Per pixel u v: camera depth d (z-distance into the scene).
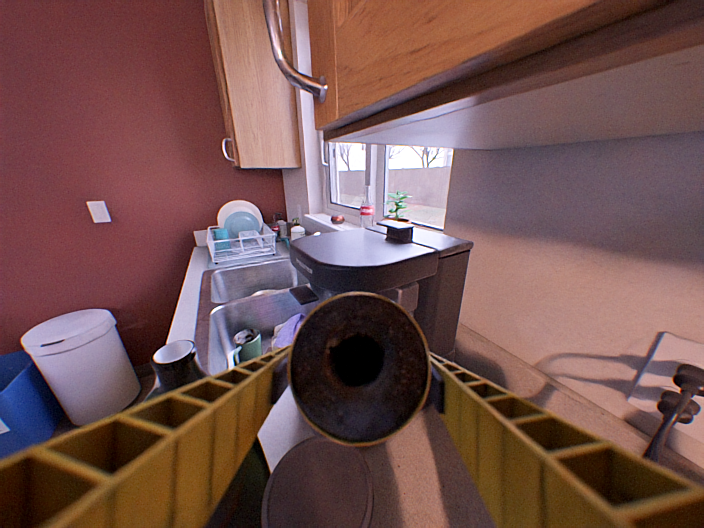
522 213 0.397
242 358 0.786
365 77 0.164
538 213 0.377
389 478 0.353
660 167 0.267
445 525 0.305
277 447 0.394
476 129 0.216
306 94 1.177
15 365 1.347
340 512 0.213
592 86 0.110
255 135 1.187
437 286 0.355
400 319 0.092
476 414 0.056
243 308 0.857
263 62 1.114
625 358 0.319
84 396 1.293
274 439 0.406
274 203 1.789
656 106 0.145
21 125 1.136
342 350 0.094
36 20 1.069
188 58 1.336
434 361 0.090
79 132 1.228
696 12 0.065
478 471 0.054
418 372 0.083
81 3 1.112
